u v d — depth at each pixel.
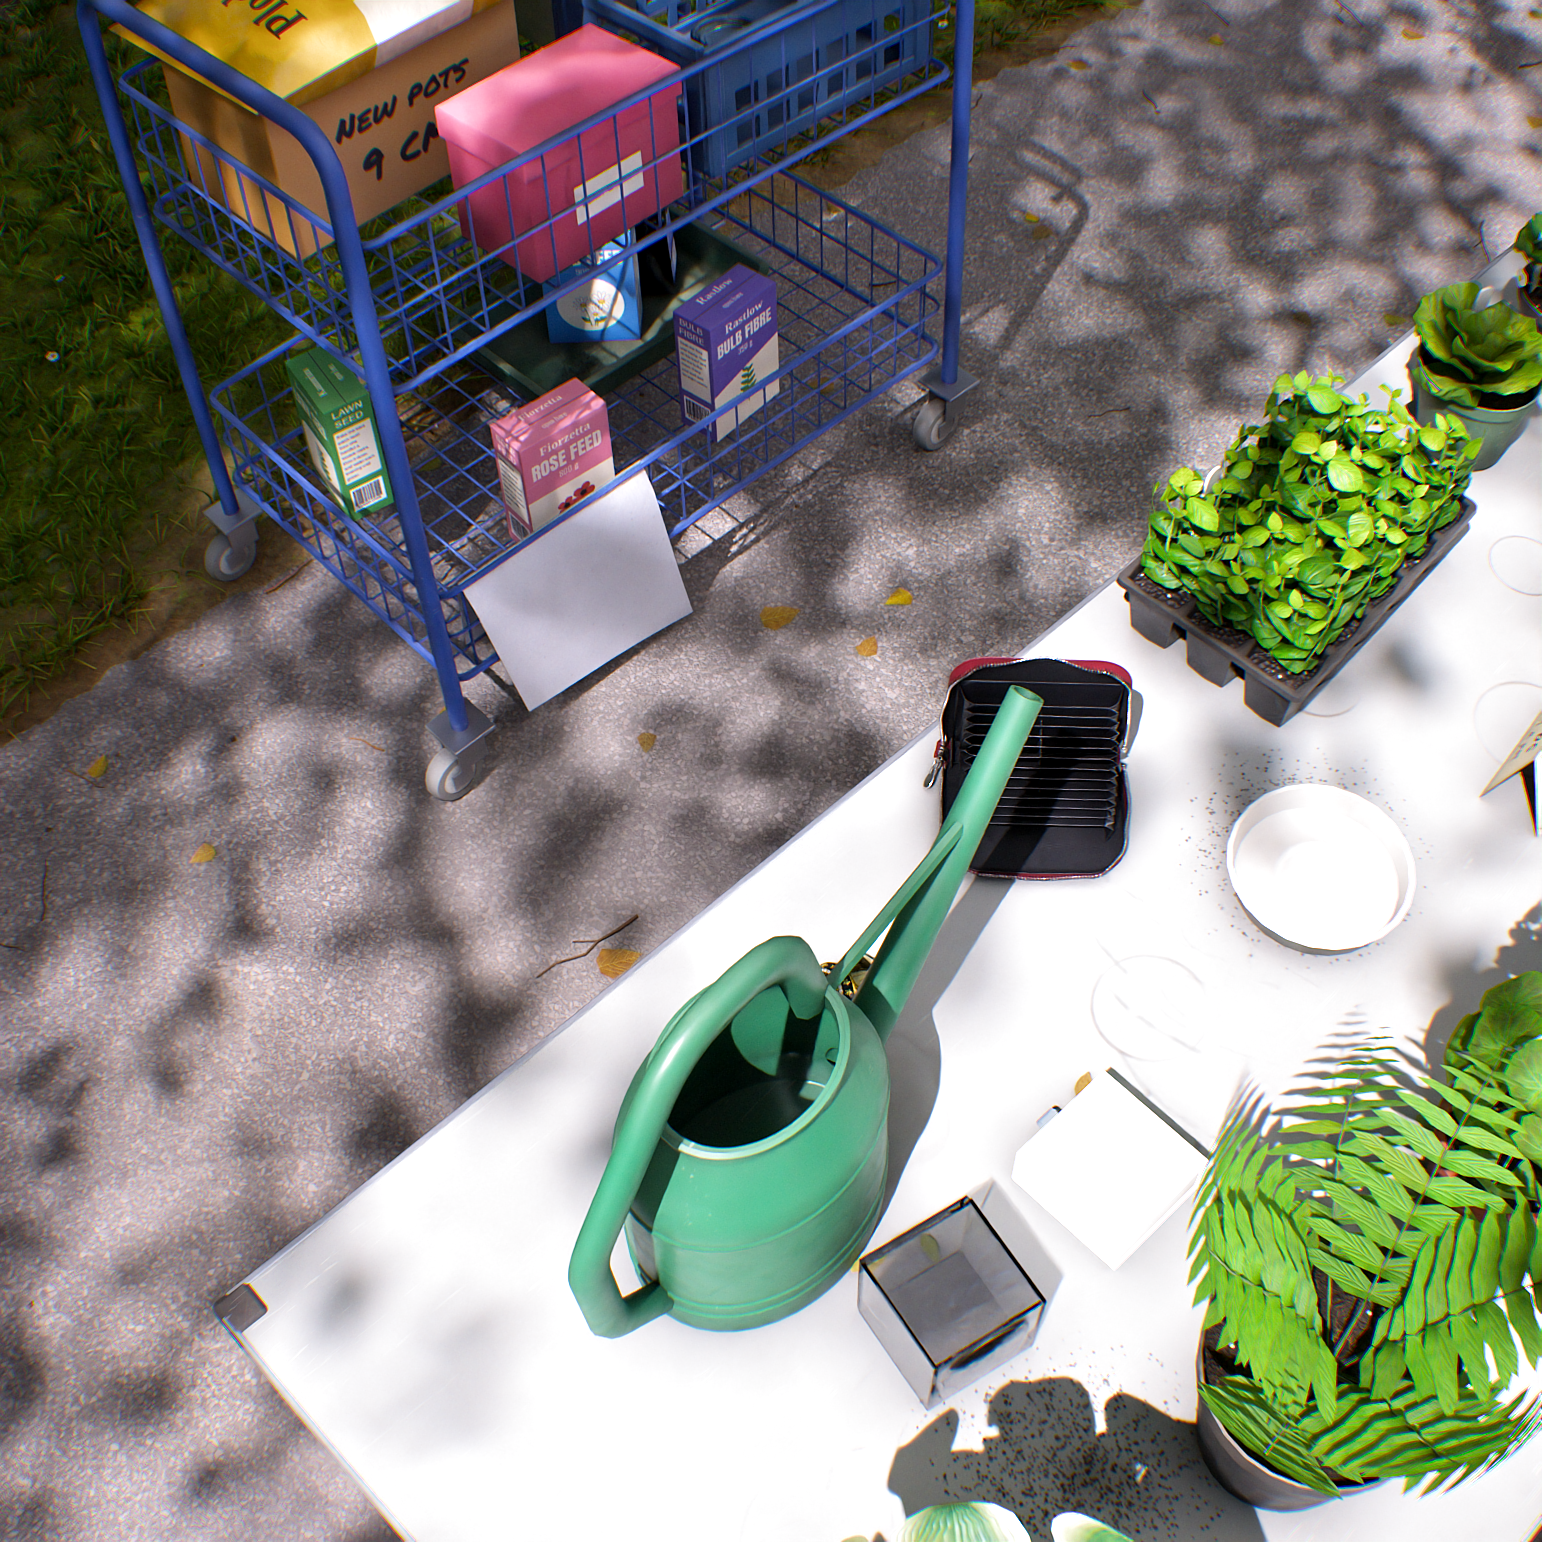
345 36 1.676
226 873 2.158
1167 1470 1.033
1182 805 1.311
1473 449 1.337
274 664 2.344
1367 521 1.291
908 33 1.989
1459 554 1.446
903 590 2.371
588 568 2.130
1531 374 1.401
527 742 2.254
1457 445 1.365
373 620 2.380
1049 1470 1.038
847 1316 1.102
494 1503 1.038
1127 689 1.261
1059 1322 1.093
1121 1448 1.043
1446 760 1.326
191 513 2.513
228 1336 1.819
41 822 2.211
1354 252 2.773
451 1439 1.062
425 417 2.601
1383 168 2.912
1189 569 1.320
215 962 2.086
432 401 2.621
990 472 2.495
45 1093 1.989
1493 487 1.491
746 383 2.280
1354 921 1.245
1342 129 2.981
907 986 1.110
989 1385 1.071
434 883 2.140
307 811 2.206
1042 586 2.372
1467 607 1.413
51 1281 1.855
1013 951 1.247
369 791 2.220
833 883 1.285
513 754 2.244
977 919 1.263
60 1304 1.839
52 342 2.762
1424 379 1.431
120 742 2.280
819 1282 1.082
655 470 2.518
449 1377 1.085
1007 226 2.817
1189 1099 1.177
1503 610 1.410
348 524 2.060
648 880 2.132
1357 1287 0.931
